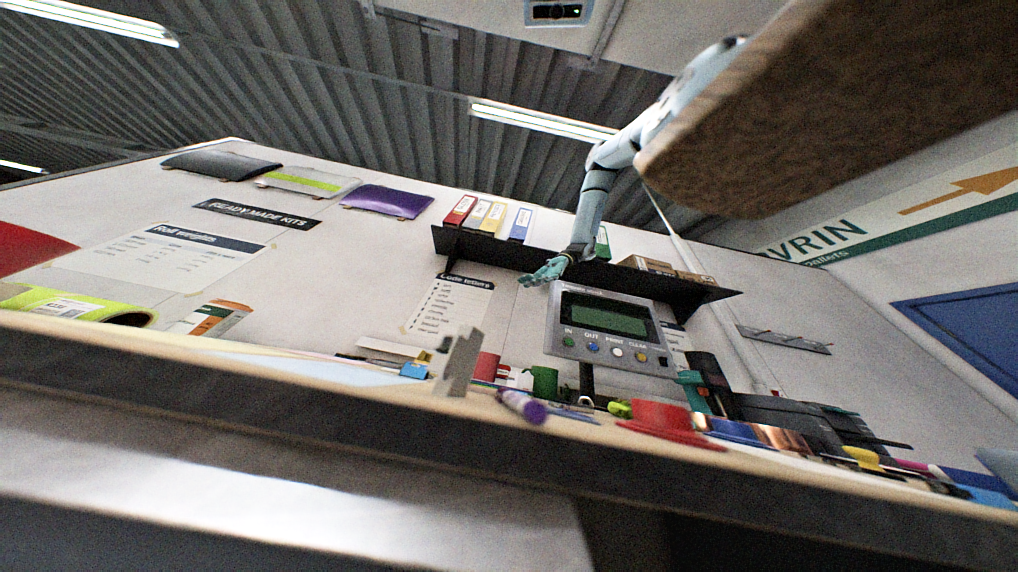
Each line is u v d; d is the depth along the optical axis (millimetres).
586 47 1007
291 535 95
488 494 128
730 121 148
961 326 1146
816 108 134
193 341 217
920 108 127
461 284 989
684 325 1041
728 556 422
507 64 1663
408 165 2753
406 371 340
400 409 134
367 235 1112
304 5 1614
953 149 1352
